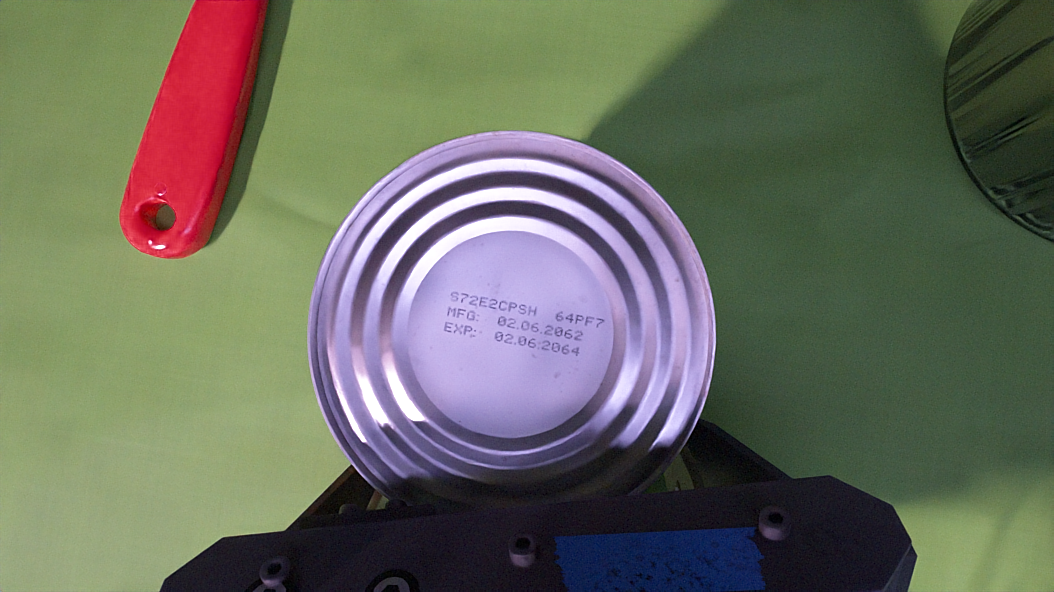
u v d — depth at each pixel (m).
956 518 0.229
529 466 0.140
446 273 0.143
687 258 0.140
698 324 0.139
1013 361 0.230
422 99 0.247
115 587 0.246
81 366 0.251
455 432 0.141
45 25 0.258
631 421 0.139
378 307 0.144
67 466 0.249
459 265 0.143
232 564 0.117
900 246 0.234
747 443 0.234
